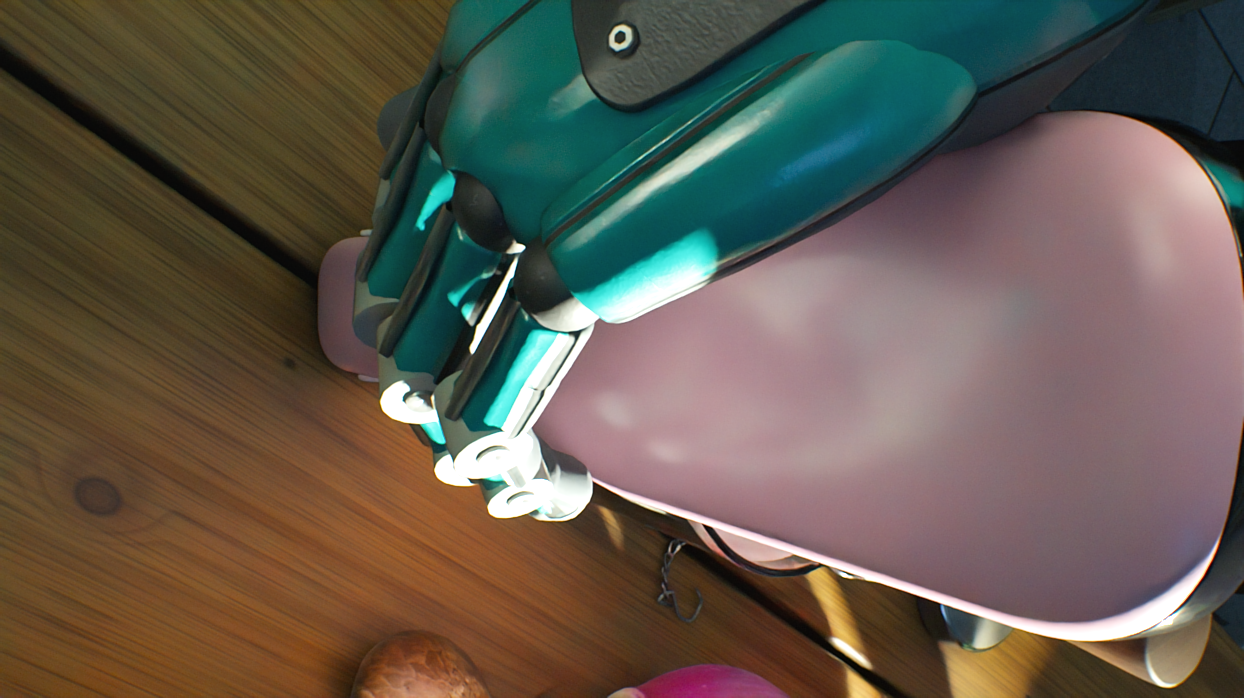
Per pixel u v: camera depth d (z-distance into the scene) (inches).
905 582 5.04
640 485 6.81
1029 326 4.33
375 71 12.60
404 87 12.81
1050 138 4.36
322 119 12.29
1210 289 3.89
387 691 11.89
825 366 5.30
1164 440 3.96
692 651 15.72
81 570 11.16
